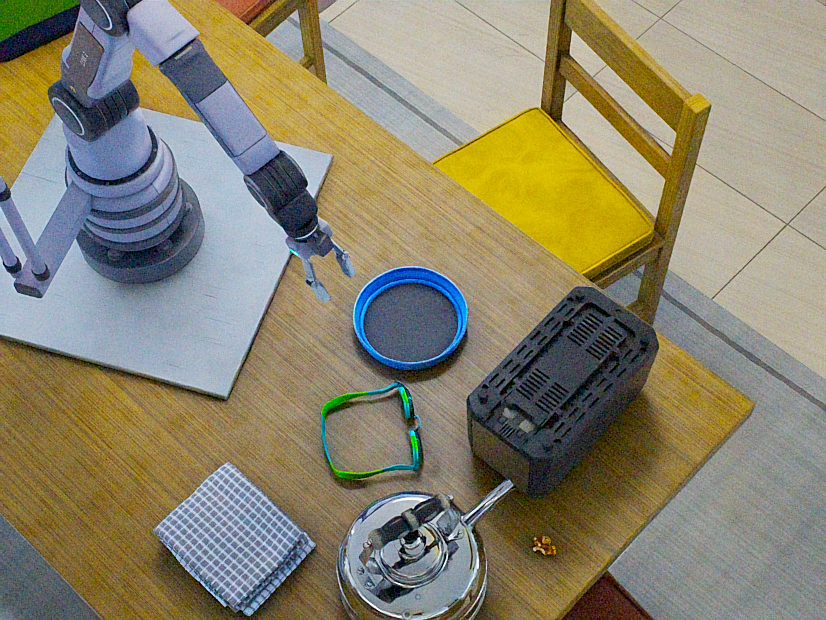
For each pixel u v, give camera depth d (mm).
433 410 2048
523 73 3387
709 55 3403
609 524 1947
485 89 3362
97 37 1652
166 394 2072
